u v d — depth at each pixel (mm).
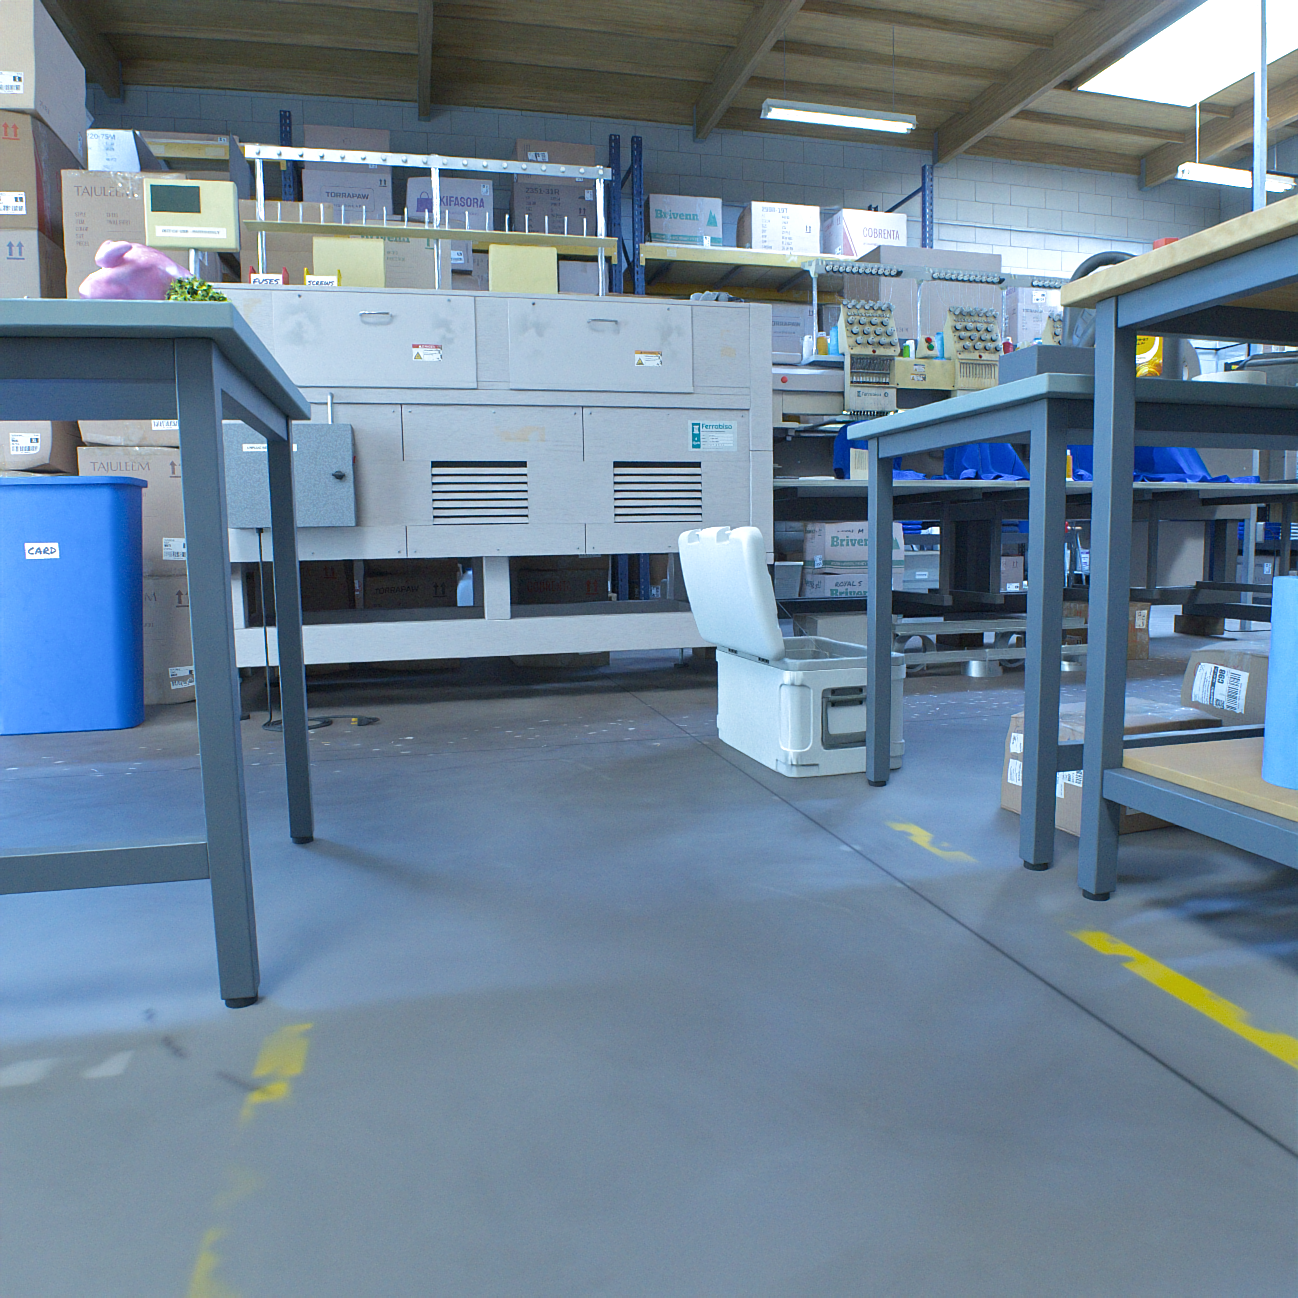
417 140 7905
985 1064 955
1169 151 9180
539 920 1353
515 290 3218
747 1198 764
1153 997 1082
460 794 2045
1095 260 1639
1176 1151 803
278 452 1632
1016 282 4131
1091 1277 665
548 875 1537
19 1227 724
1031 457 1466
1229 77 7761
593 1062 976
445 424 2932
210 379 1017
